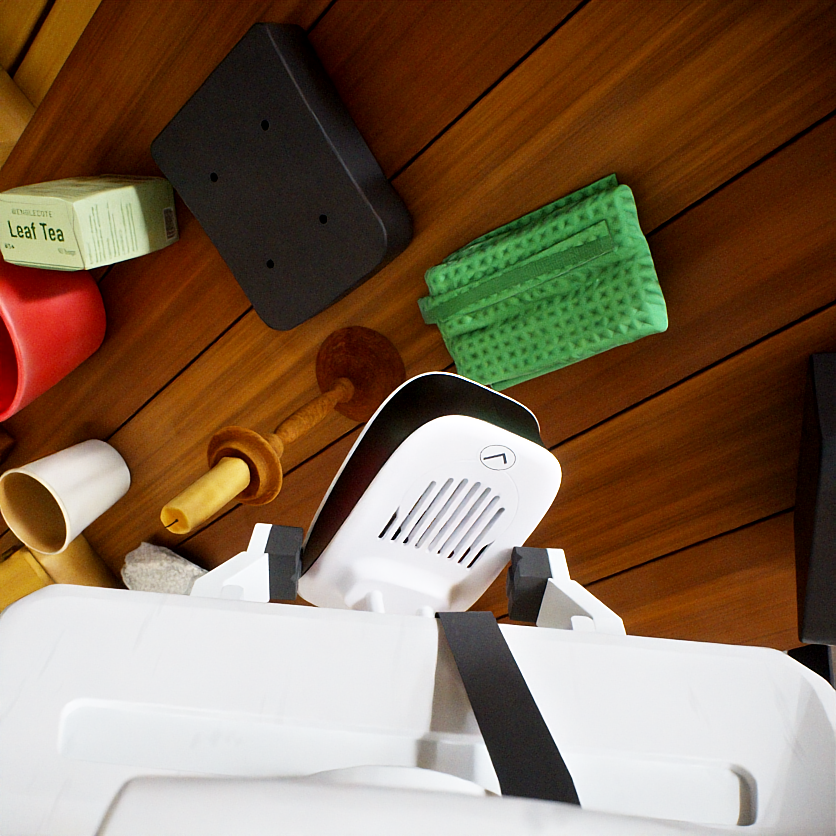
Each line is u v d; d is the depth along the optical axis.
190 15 0.391
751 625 0.435
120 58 0.418
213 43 0.393
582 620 0.202
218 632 0.181
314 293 0.399
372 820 0.065
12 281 0.437
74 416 0.580
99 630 0.180
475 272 0.366
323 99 0.364
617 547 0.445
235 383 0.500
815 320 0.345
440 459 0.209
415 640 0.182
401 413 0.217
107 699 0.164
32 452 0.623
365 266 0.379
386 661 0.176
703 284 0.356
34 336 0.443
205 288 0.472
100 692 0.166
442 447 0.206
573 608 0.210
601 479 0.427
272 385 0.488
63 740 0.158
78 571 0.635
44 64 0.764
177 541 0.604
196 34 0.395
